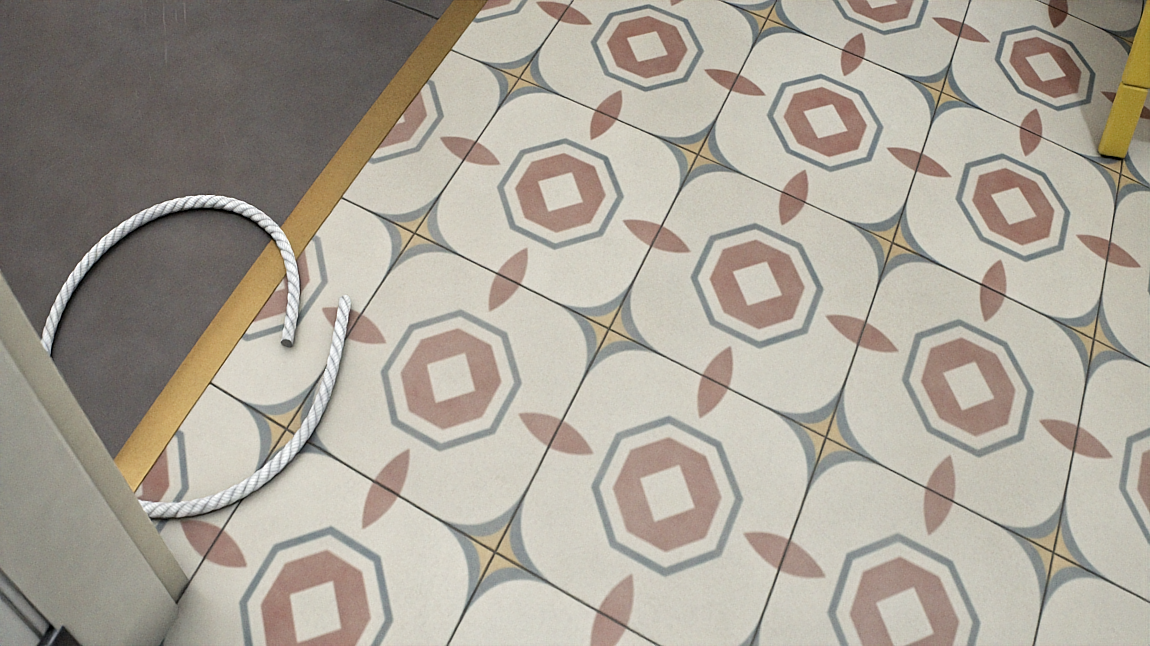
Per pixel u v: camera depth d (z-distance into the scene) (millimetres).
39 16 1048
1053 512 756
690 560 737
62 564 570
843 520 753
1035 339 837
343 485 766
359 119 959
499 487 766
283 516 752
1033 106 980
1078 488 766
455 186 916
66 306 849
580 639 707
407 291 857
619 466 775
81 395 804
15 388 491
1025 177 930
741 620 714
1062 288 864
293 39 1018
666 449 783
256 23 1032
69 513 562
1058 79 1002
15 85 992
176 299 853
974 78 998
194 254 877
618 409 800
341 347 820
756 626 712
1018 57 1017
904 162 937
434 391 808
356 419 795
